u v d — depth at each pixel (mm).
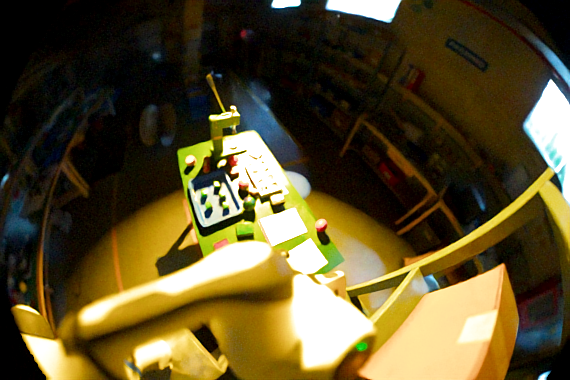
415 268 336
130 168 1597
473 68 870
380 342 222
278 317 133
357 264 1653
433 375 83
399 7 1089
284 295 139
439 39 1007
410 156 1714
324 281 266
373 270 1648
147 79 3222
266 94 3315
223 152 1030
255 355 119
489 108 940
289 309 146
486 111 992
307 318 175
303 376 115
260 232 823
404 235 2002
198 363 426
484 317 94
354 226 1908
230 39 4495
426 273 309
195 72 2704
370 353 130
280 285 136
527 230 770
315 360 121
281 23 3020
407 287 293
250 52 4104
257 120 2643
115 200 1323
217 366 444
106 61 2196
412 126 1803
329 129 2971
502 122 853
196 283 112
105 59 2098
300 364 120
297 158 2313
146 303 80
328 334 140
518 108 578
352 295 603
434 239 1597
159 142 1745
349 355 115
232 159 967
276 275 139
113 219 1211
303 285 247
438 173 1563
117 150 1671
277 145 2377
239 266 134
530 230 725
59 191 941
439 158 1463
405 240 1969
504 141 911
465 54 848
